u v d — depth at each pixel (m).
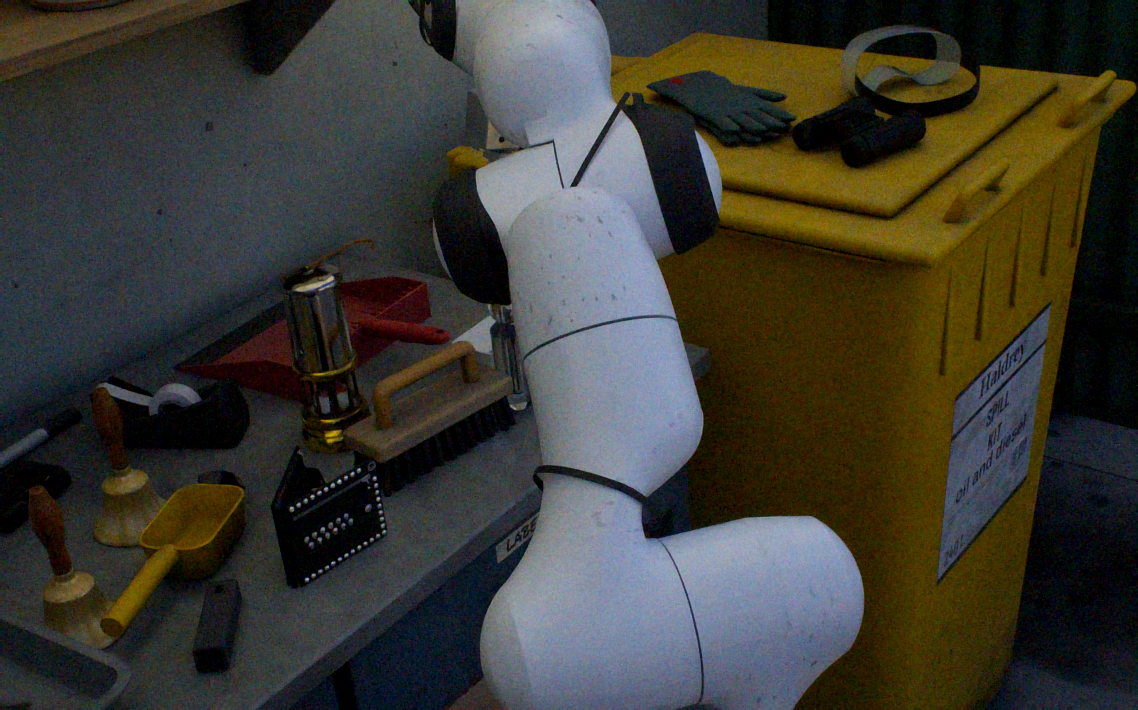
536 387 0.989
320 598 1.412
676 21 2.661
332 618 1.384
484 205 1.076
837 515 1.914
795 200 1.762
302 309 1.561
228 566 1.471
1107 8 2.578
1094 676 2.488
